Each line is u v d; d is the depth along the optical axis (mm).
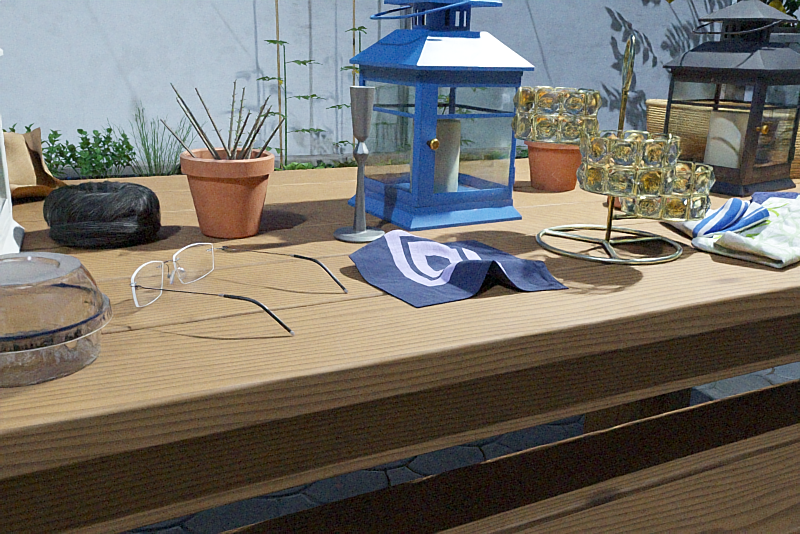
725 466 1034
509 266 800
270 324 640
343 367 564
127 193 858
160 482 570
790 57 1292
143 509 570
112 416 490
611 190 830
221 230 896
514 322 664
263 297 706
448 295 725
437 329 642
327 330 631
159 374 540
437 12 977
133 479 559
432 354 599
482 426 710
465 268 752
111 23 2810
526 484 972
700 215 933
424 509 913
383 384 584
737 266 863
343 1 3199
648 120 1704
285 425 608
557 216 1087
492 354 628
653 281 797
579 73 3886
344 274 784
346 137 3369
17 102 2736
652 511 927
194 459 578
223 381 532
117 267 781
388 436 661
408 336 624
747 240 868
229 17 2999
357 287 744
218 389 521
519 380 717
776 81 1264
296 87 3201
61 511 540
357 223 923
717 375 858
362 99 876
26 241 864
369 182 1077
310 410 559
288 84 3181
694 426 1140
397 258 802
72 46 2770
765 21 1278
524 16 3640
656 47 4082
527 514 911
